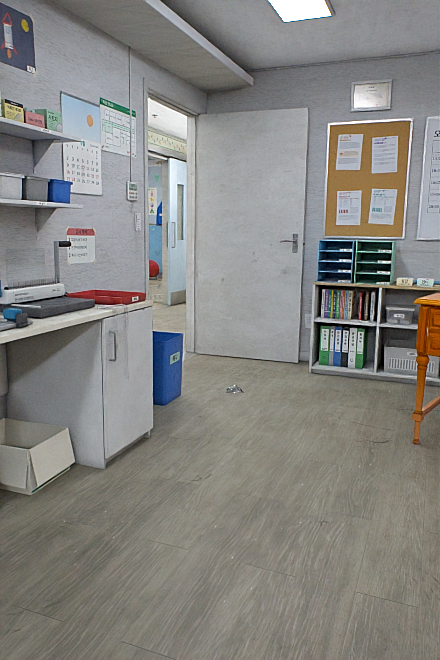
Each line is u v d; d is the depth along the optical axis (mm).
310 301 4598
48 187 2619
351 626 1540
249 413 3321
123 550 1889
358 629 1528
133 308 2615
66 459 2447
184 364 4508
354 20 3389
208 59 3788
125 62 3458
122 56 3421
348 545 1937
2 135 2549
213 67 3965
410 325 3994
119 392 2555
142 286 3883
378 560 1851
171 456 2676
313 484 2401
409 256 4248
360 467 2581
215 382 3987
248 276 4603
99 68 3209
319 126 4347
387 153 4178
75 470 2507
